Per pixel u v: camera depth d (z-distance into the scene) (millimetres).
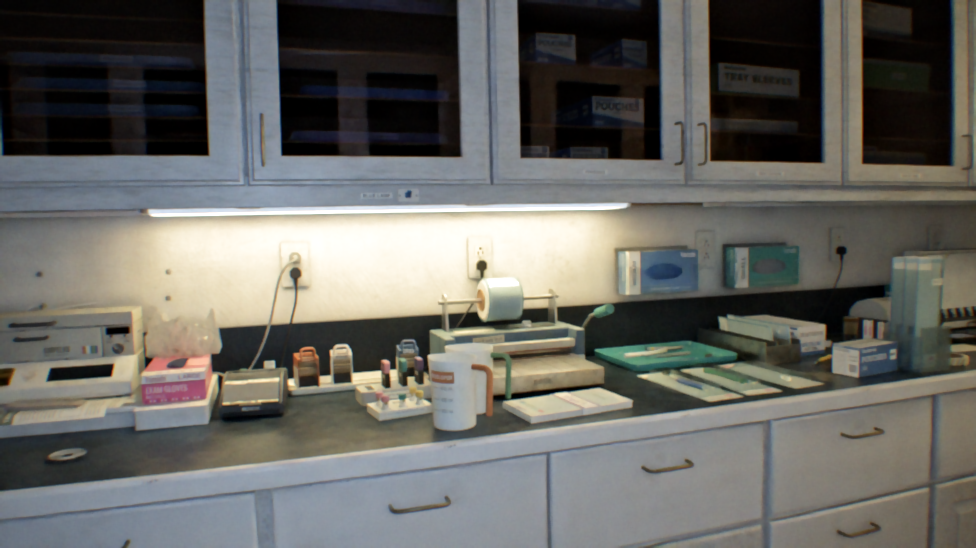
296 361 1616
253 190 1407
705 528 1425
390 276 1805
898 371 1681
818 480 1519
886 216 2355
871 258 2343
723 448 1428
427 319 1825
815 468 1514
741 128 1827
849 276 2314
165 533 1085
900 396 1560
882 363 1661
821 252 2268
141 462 1135
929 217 2424
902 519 1616
